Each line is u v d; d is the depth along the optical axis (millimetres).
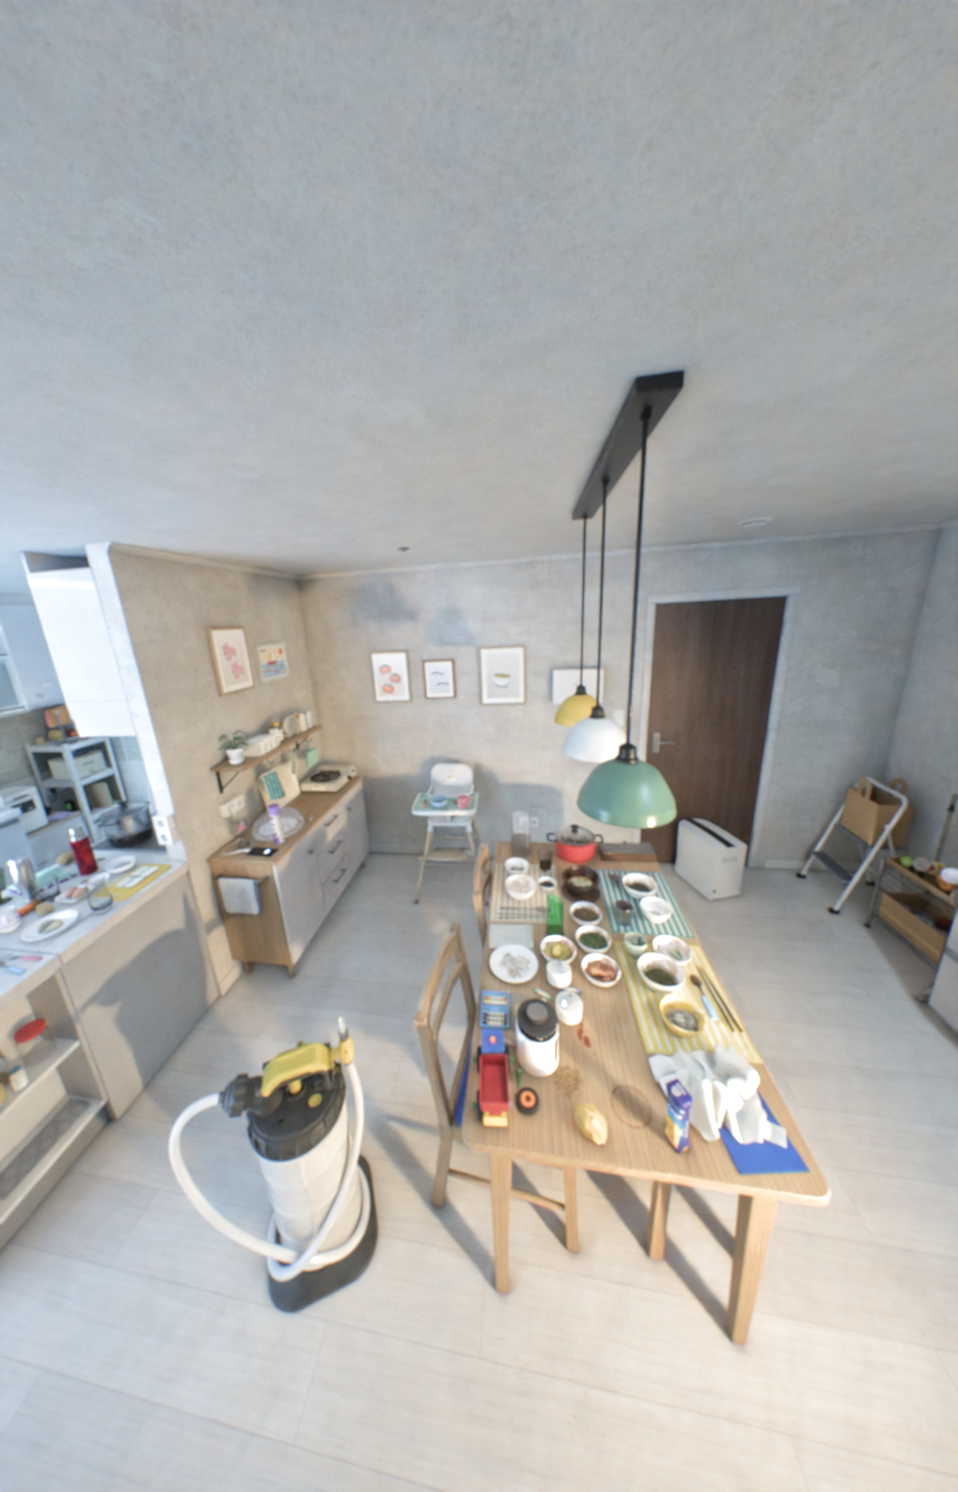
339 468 1042
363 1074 1858
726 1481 952
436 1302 1225
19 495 1102
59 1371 1146
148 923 1885
